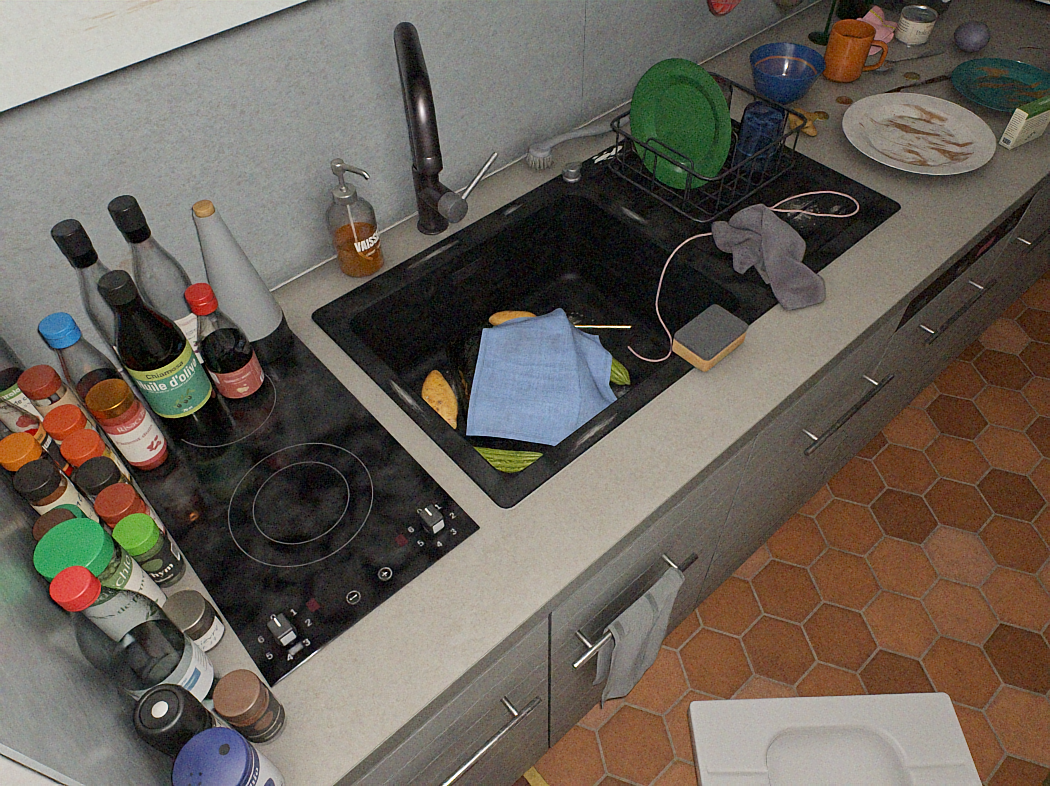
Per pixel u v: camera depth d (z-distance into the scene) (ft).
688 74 3.962
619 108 5.023
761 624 5.841
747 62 5.361
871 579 6.053
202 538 3.064
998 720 5.367
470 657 2.751
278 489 3.203
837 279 3.951
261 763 2.286
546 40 4.266
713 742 4.668
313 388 3.547
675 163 4.047
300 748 2.569
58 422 3.052
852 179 4.452
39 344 3.317
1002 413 7.053
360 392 3.543
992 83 5.083
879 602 5.931
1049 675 5.554
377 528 3.076
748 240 3.968
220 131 3.304
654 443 3.325
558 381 4.008
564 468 3.248
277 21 3.192
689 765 5.227
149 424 3.139
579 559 2.985
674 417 3.412
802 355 3.627
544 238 4.542
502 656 3.107
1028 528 6.305
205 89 3.156
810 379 3.566
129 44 1.633
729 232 4.067
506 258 4.410
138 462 3.201
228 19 1.739
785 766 4.978
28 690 1.643
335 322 3.806
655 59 5.007
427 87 2.992
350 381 3.586
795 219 4.290
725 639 5.774
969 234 4.152
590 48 4.539
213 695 2.362
